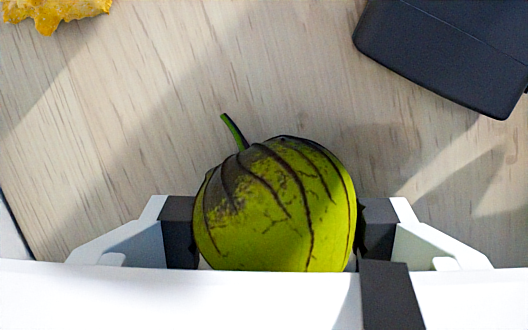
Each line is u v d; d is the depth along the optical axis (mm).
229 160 110
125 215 156
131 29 128
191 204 119
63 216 161
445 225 136
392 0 99
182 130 139
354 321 65
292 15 119
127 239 101
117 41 131
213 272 78
